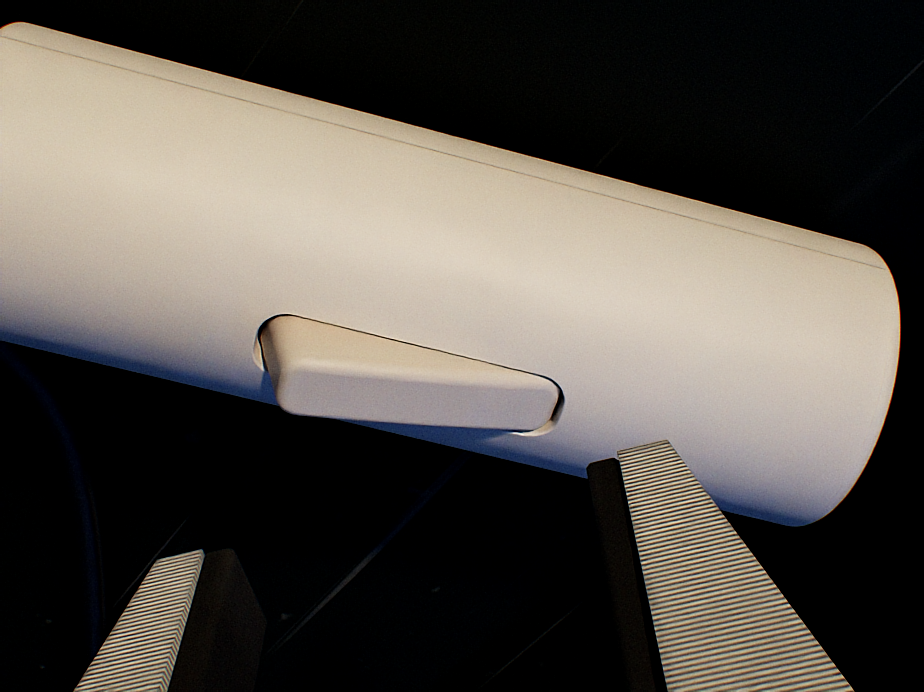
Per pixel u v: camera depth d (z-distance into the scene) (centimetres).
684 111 11.0
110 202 9.2
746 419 9.9
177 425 13.6
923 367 12.6
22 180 9.1
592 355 9.6
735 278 9.9
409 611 15.3
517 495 14.0
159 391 13.4
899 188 11.4
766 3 10.4
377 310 9.5
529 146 11.3
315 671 16.1
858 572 14.4
